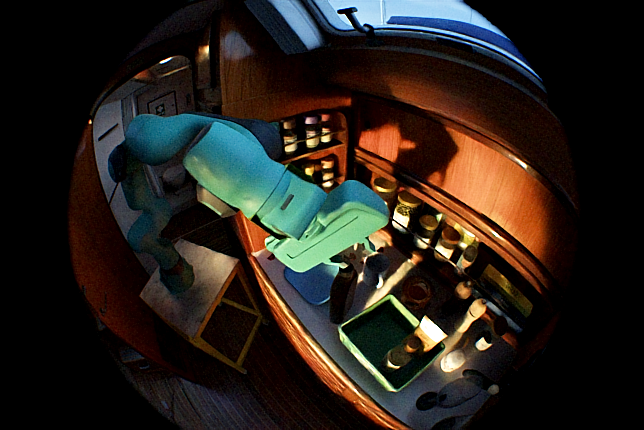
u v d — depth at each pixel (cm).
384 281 68.9
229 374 108.7
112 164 31.9
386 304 58.3
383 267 69.4
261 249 79.6
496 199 42.5
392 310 57.0
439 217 78.6
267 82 51.9
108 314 42.0
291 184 28.0
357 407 54.9
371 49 34.9
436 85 31.6
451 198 52.4
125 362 61.0
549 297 25.2
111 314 45.0
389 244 81.5
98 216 59.0
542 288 28.6
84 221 41.5
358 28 26.3
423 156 56.8
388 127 62.5
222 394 94.0
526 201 34.1
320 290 66.8
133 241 52.7
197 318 70.7
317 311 61.2
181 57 116.6
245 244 86.4
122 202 104.4
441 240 80.2
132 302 73.6
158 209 62.1
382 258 68.0
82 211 39.9
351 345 45.3
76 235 30.7
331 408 94.3
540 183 26.6
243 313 149.8
